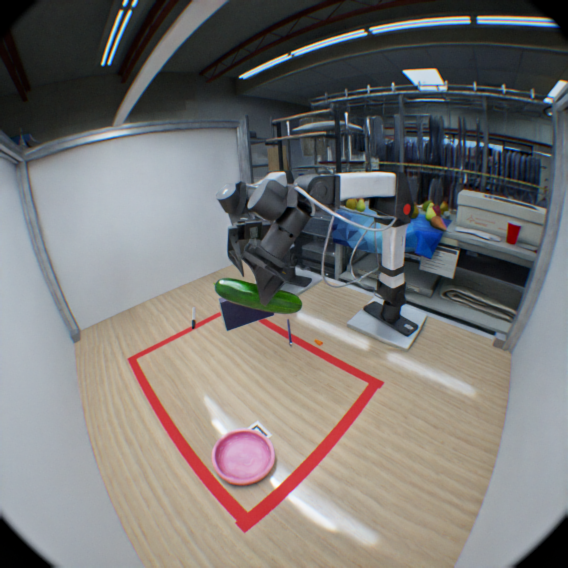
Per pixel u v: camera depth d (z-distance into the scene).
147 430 0.442
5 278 0.294
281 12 1.722
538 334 0.363
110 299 0.868
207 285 1.097
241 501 0.314
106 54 1.428
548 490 0.094
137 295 0.958
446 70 2.194
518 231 0.904
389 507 0.274
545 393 0.230
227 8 1.534
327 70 2.949
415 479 0.312
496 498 0.187
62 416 0.321
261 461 0.386
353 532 0.245
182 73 3.108
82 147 0.618
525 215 0.917
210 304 0.946
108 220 0.786
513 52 1.072
